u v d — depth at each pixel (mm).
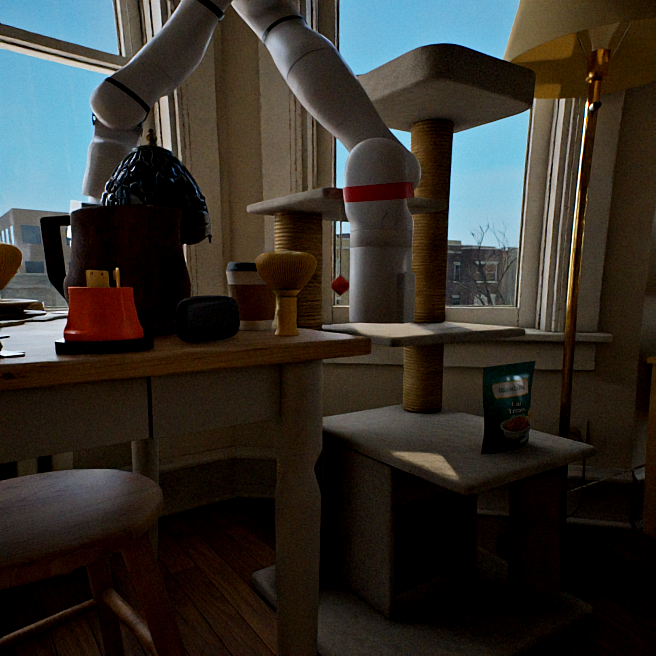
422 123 1158
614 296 1380
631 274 1367
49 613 1093
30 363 410
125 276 565
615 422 1425
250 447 1597
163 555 1291
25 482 796
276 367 589
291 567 625
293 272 584
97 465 1396
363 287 782
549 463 933
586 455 997
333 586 1105
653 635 1039
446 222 1195
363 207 766
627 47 1240
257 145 1470
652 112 1312
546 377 1436
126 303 473
